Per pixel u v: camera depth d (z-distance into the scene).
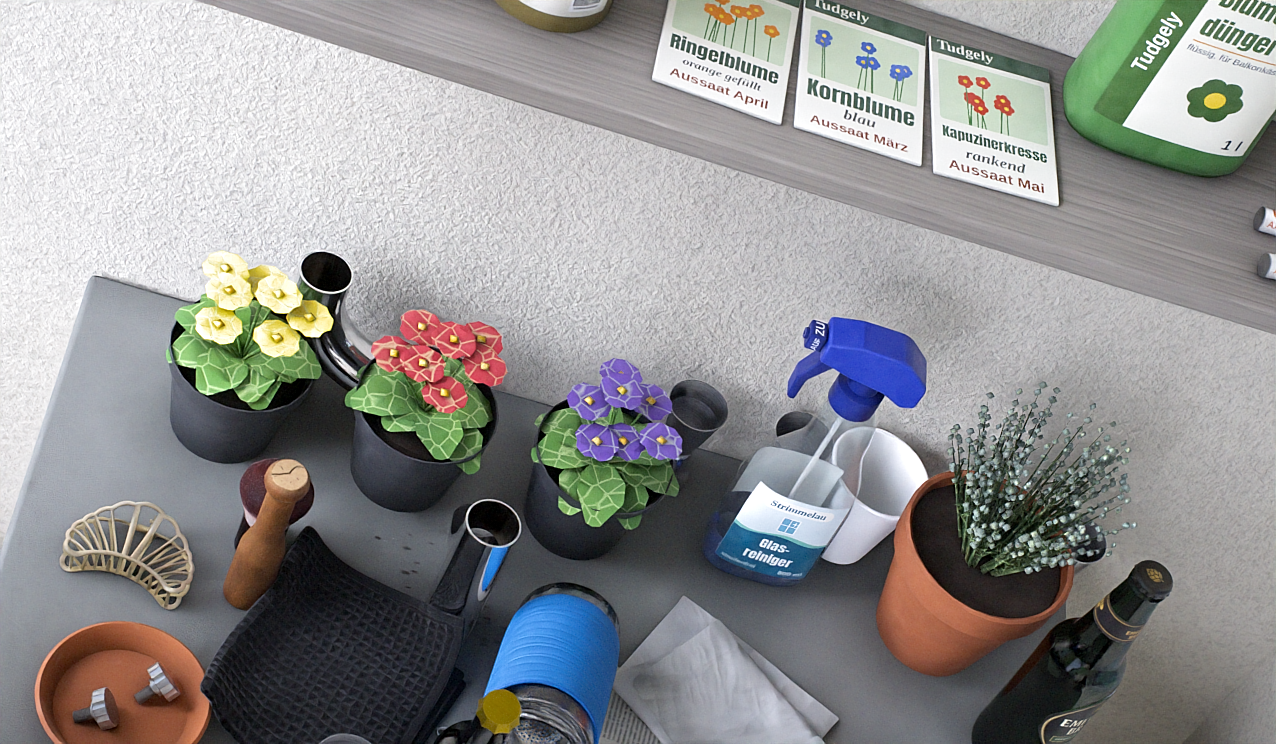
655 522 1.855
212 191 1.759
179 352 1.707
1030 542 1.687
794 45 1.511
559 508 1.761
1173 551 1.964
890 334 1.675
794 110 1.477
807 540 1.800
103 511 1.684
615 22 1.473
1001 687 1.867
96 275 1.837
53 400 1.752
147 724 1.619
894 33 1.543
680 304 1.801
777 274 1.768
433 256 1.788
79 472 1.722
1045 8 1.565
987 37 1.574
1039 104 1.547
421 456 1.732
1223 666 2.072
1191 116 1.508
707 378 1.860
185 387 1.698
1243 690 2.079
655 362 1.852
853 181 1.457
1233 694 2.094
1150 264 1.496
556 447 1.758
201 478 1.751
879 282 1.764
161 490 1.735
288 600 1.690
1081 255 1.483
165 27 1.647
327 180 1.739
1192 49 1.470
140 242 1.806
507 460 1.846
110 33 1.656
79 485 1.716
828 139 1.471
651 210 1.731
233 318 1.678
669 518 1.862
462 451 1.734
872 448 1.881
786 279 1.771
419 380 1.684
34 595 1.655
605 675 1.656
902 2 1.569
